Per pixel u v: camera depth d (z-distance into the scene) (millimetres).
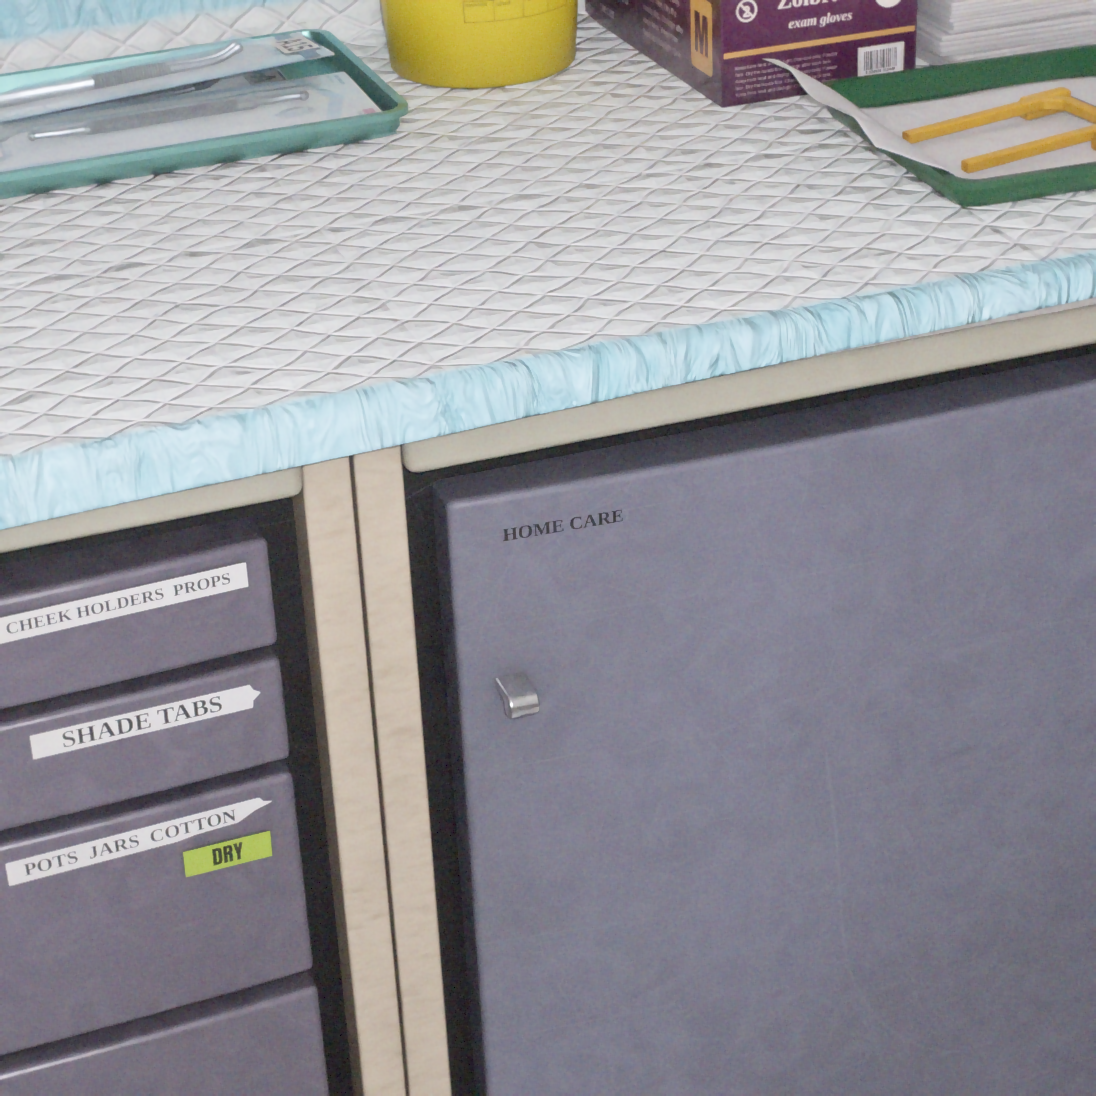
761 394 1144
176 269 1209
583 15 1563
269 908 1178
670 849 1238
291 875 1175
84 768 1105
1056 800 1313
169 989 1175
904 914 1308
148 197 1303
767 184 1280
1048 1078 1405
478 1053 1279
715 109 1392
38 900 1126
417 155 1343
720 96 1392
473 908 1225
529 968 1247
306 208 1277
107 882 1136
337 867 1196
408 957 1224
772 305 1137
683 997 1284
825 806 1257
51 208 1295
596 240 1219
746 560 1175
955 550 1214
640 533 1151
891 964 1321
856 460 1171
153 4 1487
